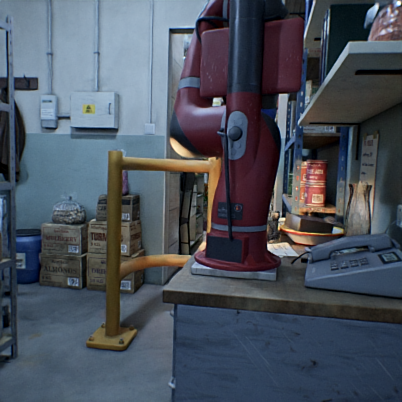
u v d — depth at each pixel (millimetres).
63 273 3038
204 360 734
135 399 1624
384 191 1195
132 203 2943
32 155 3292
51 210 3308
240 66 843
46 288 3024
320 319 692
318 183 1861
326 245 886
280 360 711
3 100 3125
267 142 879
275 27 858
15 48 3233
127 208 2944
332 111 1270
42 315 2486
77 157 3228
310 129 1850
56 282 3059
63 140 3235
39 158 3284
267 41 867
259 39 846
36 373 1800
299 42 839
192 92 1017
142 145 3130
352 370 691
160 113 3083
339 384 697
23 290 2959
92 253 2985
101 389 1688
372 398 690
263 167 859
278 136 909
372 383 687
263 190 857
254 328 713
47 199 3305
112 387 1706
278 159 895
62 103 3208
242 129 847
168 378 1793
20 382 1722
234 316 717
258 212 853
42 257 3064
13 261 1879
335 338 691
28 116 3267
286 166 2900
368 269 735
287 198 2433
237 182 848
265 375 718
